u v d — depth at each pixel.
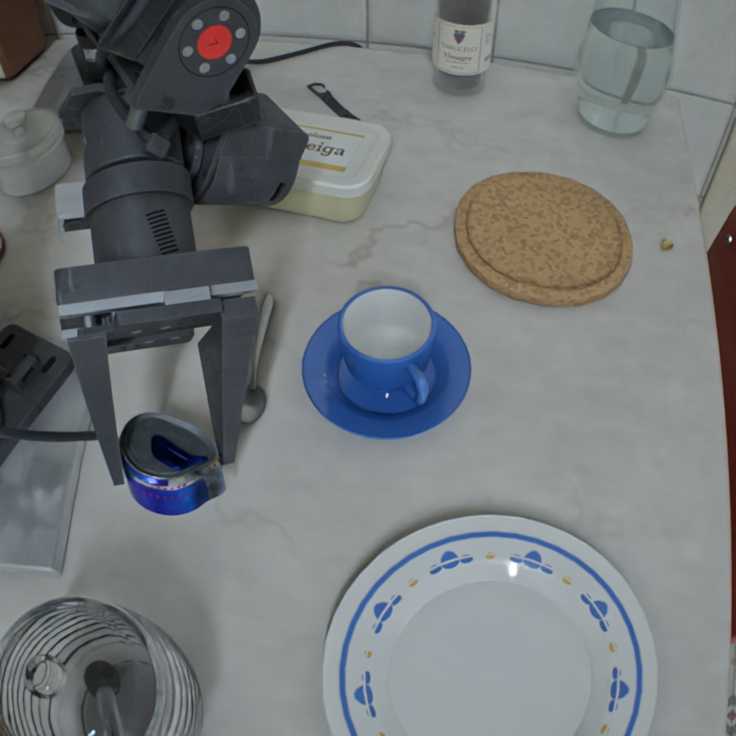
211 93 0.323
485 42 0.639
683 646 0.365
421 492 0.430
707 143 0.774
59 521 0.398
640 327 0.507
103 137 0.332
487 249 0.540
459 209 0.564
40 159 0.583
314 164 0.542
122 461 0.358
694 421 0.458
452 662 0.362
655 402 0.467
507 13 0.706
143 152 0.333
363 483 0.434
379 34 0.763
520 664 0.360
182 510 0.369
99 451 0.445
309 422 0.460
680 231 0.571
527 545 0.392
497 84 0.702
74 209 0.404
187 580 0.394
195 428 0.386
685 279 0.537
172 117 0.344
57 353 0.463
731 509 0.484
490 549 0.392
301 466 0.440
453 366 0.472
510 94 0.690
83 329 0.322
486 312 0.515
